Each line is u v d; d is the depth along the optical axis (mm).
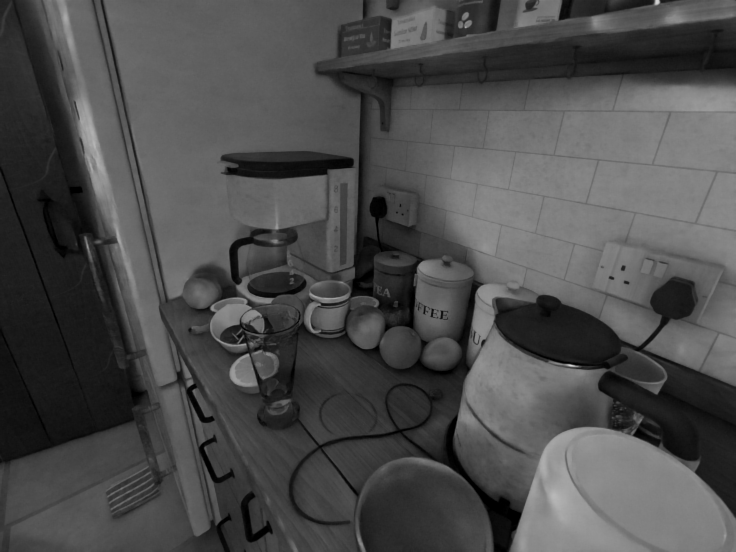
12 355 1290
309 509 397
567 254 678
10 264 1193
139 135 700
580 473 233
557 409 328
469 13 584
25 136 1102
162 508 1269
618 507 213
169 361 892
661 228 558
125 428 1581
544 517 236
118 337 829
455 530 361
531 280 746
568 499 221
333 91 942
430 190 902
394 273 751
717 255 516
